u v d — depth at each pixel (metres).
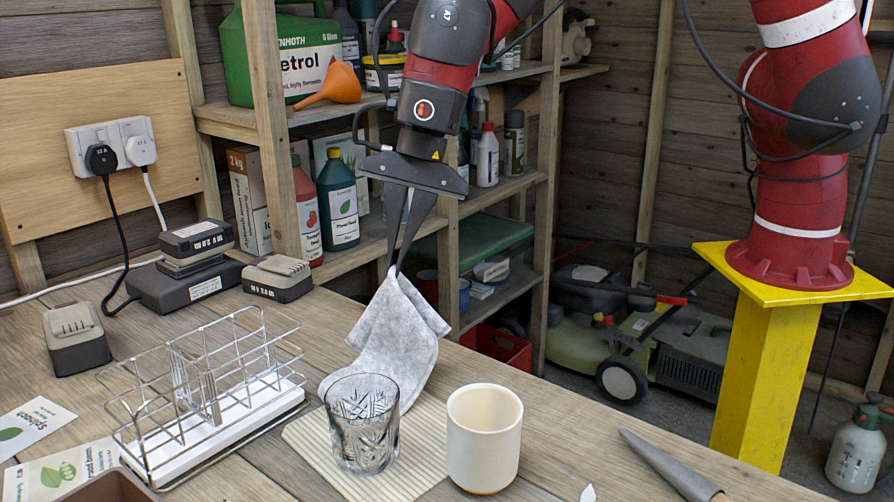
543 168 1.982
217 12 1.316
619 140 2.415
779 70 0.766
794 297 0.972
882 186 1.904
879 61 1.808
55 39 1.085
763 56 0.894
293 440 0.741
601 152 2.480
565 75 2.049
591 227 2.618
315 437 0.746
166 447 0.722
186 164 1.282
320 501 0.655
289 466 0.704
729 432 1.210
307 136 1.486
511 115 1.875
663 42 2.148
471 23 0.705
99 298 1.087
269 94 1.093
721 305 2.362
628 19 2.244
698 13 2.087
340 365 0.891
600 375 2.143
